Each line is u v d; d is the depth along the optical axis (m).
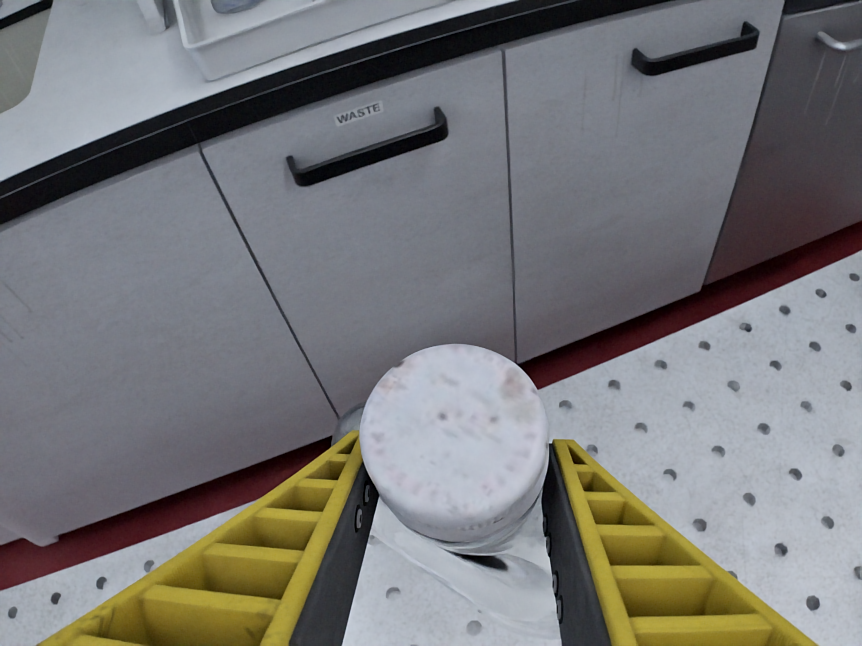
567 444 0.111
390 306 1.033
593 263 1.142
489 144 0.844
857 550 0.463
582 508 0.087
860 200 1.331
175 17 0.756
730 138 1.005
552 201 0.975
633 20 0.760
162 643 0.065
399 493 0.087
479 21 0.669
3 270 0.710
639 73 0.833
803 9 0.831
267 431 1.187
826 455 0.515
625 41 0.783
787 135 1.051
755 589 0.462
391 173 0.824
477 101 0.782
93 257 0.750
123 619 0.062
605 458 0.545
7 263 0.705
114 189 0.691
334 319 1.008
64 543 1.311
